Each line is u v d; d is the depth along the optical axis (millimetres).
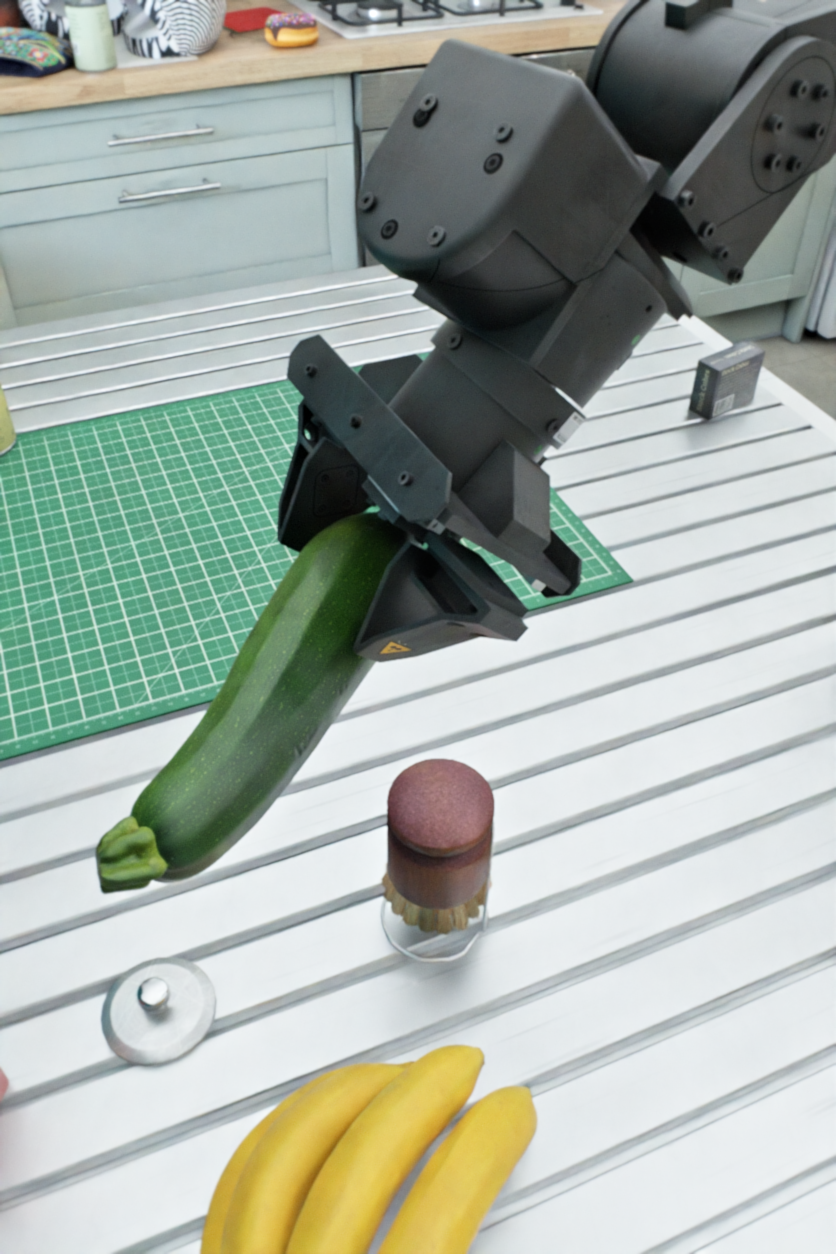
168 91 1851
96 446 1048
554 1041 592
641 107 345
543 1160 544
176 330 1244
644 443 1061
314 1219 443
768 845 693
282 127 2021
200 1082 574
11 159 1859
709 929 647
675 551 929
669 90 335
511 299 318
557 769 742
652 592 887
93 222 1989
